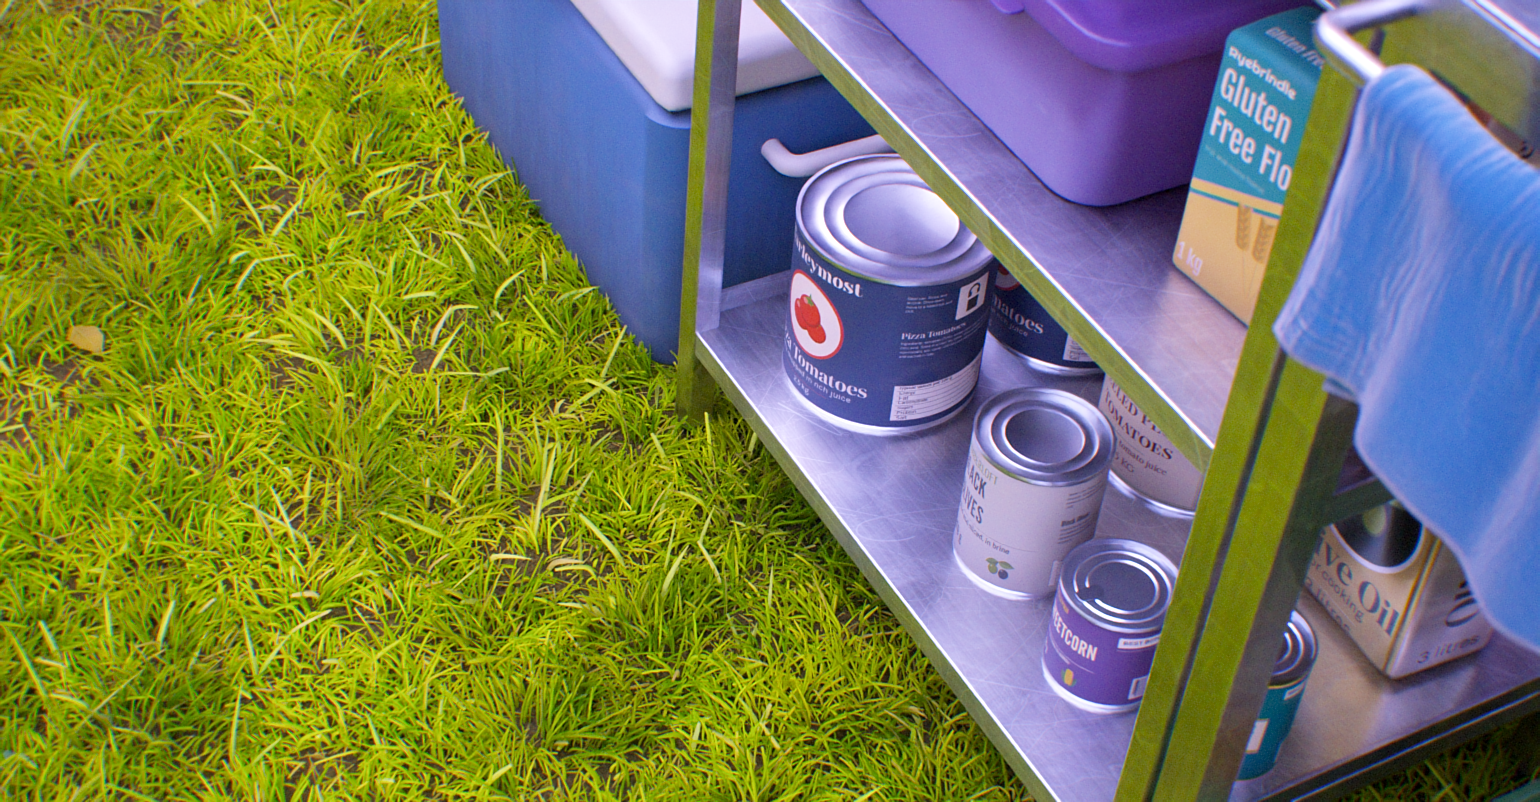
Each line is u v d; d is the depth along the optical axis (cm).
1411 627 152.5
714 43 160.6
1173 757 124.1
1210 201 125.6
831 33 146.6
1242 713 119.5
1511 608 84.2
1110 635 148.2
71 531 172.4
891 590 160.7
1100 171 132.2
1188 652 127.2
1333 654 158.5
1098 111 129.0
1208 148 124.1
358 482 179.6
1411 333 85.2
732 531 178.0
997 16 133.9
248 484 179.0
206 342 187.9
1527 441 82.6
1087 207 134.5
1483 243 80.6
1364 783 152.2
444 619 170.8
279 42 225.6
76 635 164.8
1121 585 150.9
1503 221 79.6
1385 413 87.4
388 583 173.4
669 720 163.7
